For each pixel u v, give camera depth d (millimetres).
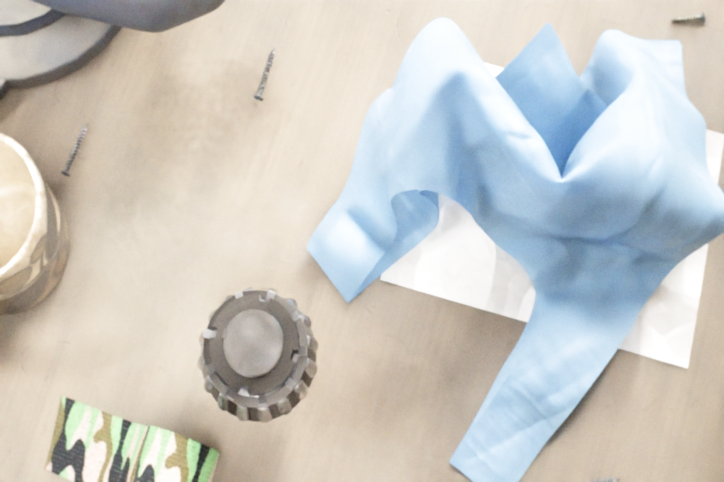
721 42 927
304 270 883
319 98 913
